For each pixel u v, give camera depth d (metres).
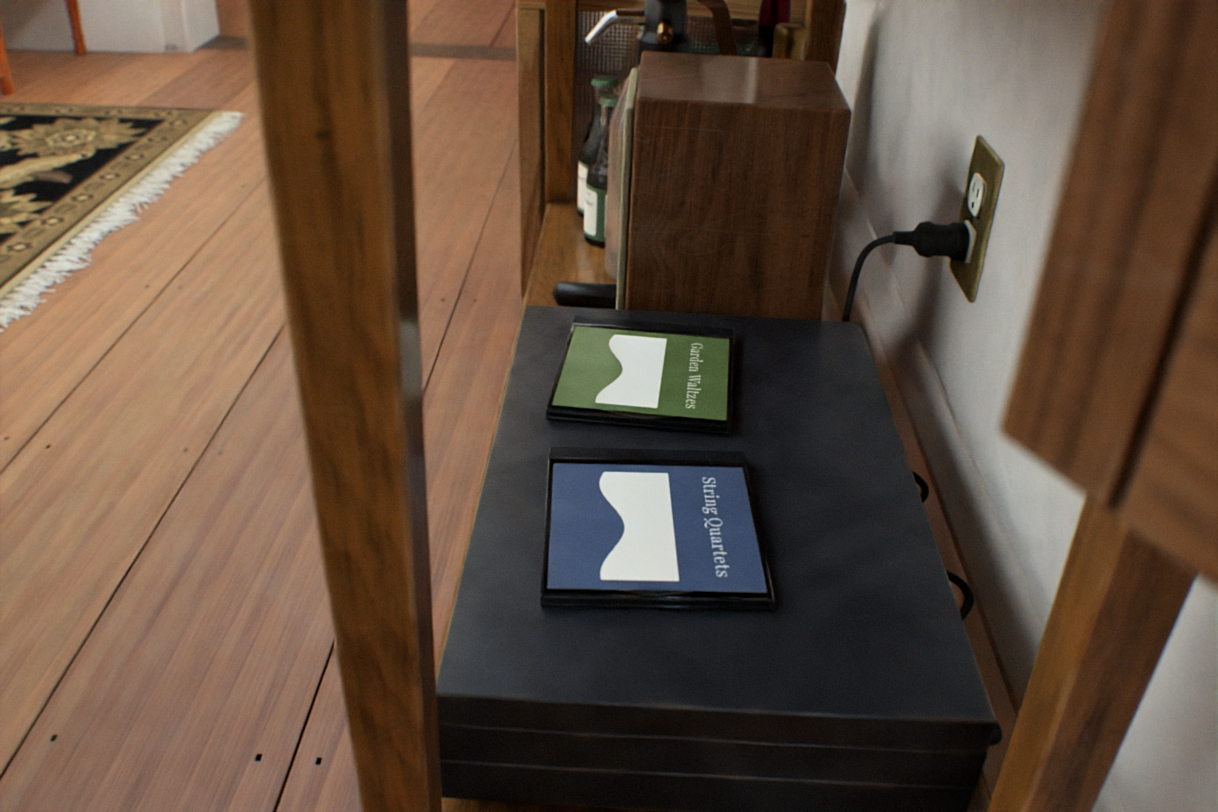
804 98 0.829
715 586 0.588
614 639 0.564
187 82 2.462
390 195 0.336
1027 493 0.715
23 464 1.165
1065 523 0.650
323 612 0.988
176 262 1.623
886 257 1.152
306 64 0.314
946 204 0.937
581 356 0.801
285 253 0.346
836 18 1.210
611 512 0.641
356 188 0.334
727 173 0.838
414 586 0.420
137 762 0.833
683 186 0.845
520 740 0.542
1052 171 0.698
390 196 0.337
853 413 0.767
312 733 0.867
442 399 1.315
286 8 0.306
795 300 0.890
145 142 2.065
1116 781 0.562
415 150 2.101
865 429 0.750
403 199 0.355
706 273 0.882
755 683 0.541
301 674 0.922
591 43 1.041
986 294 0.820
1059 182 0.685
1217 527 0.192
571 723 0.534
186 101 2.334
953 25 0.938
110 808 0.795
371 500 0.397
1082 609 0.424
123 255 1.638
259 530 1.086
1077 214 0.207
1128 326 0.201
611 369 0.787
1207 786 0.473
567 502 0.648
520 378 0.791
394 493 0.395
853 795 0.554
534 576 0.604
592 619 0.577
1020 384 0.230
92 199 1.806
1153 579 0.404
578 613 0.580
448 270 1.632
